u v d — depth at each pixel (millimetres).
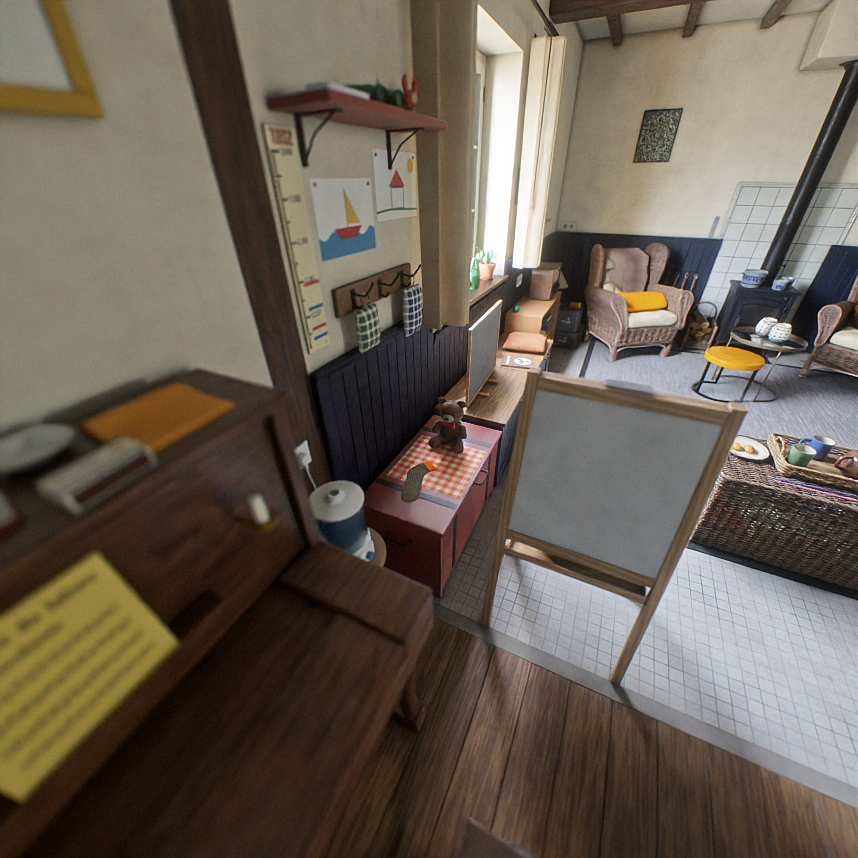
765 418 2761
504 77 2209
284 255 969
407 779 1120
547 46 2111
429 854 987
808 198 3087
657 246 3689
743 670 1348
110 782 565
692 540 1825
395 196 1342
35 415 596
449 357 2164
